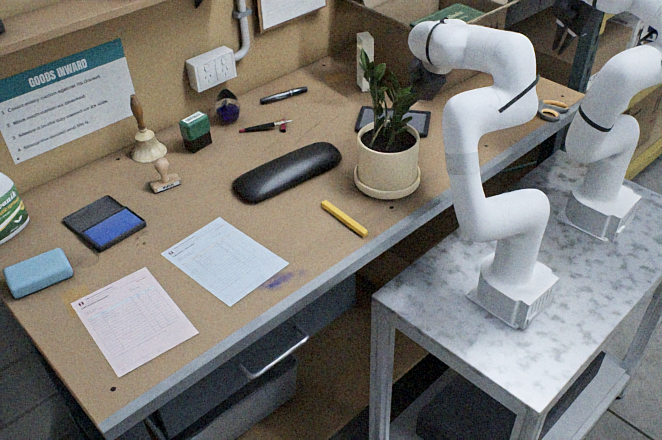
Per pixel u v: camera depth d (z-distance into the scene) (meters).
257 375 1.219
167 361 1.087
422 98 1.443
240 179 1.409
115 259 1.272
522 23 2.222
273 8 1.637
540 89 1.733
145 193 1.427
